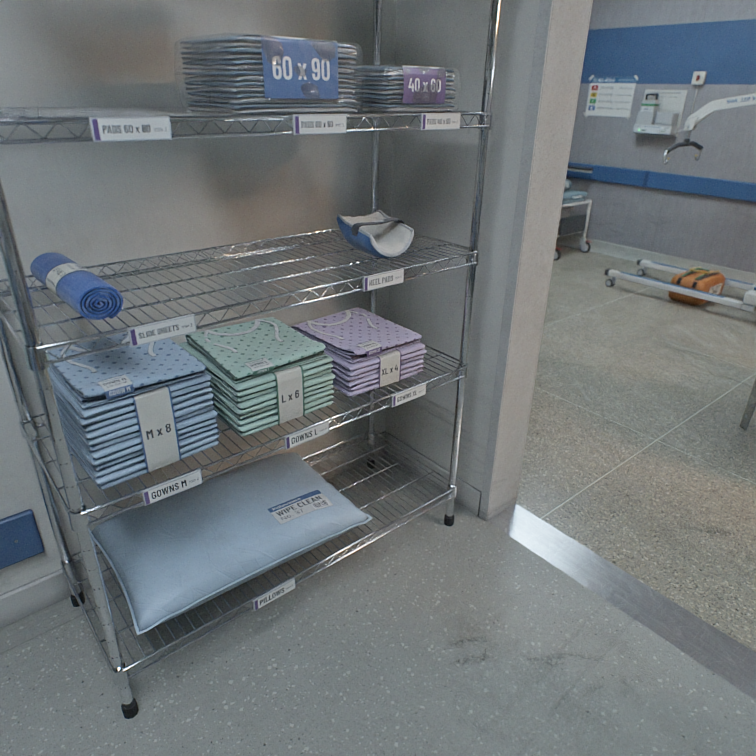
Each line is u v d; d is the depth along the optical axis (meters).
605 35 4.887
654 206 4.960
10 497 1.487
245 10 1.438
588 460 2.354
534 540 1.928
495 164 1.588
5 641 1.545
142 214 1.451
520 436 1.953
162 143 1.423
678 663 1.521
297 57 1.104
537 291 1.715
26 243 1.313
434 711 1.391
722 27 4.244
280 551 1.537
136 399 1.141
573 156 5.398
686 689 1.454
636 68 4.771
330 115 1.136
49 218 1.324
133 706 1.356
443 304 1.891
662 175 4.811
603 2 4.828
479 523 1.999
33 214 1.302
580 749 1.317
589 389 2.919
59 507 1.580
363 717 1.375
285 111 1.130
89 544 1.140
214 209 1.565
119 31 1.284
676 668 1.507
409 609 1.663
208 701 1.404
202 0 1.369
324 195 1.771
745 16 4.122
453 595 1.712
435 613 1.652
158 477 1.745
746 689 1.457
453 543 1.909
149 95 1.367
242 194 1.601
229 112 1.130
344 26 1.620
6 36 1.165
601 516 2.044
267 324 1.561
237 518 1.573
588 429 2.571
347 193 1.822
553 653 1.541
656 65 4.650
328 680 1.459
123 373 1.186
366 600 1.690
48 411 1.002
